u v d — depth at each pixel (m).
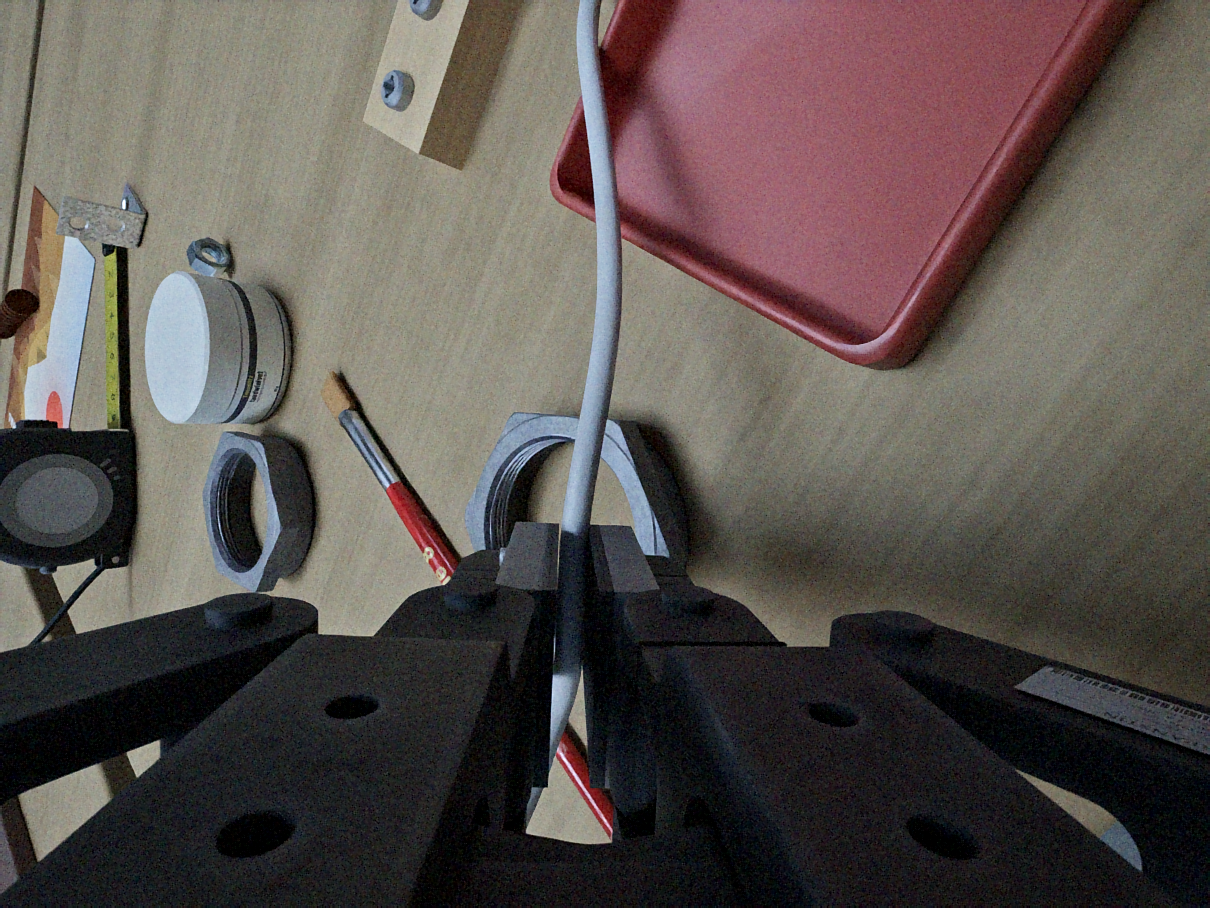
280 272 0.235
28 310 0.404
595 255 0.151
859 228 0.112
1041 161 0.100
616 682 0.064
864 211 0.112
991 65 0.100
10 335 0.436
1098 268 0.096
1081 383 0.098
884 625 0.058
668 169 0.135
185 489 0.288
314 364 0.223
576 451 0.101
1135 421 0.094
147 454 0.312
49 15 0.390
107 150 0.337
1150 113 0.092
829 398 0.120
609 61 0.130
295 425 0.231
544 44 0.159
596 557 0.084
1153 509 0.093
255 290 0.231
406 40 0.168
